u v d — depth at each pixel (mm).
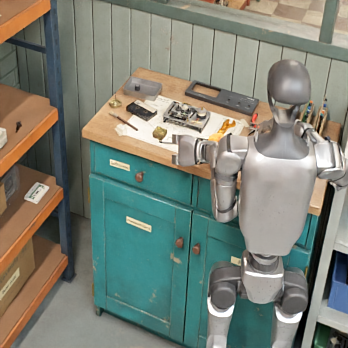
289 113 1495
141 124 2091
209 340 1921
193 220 2034
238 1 5192
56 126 2279
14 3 1940
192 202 2029
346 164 1573
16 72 2755
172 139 1832
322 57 2125
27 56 2702
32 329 2462
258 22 2199
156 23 2344
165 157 1946
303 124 1794
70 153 2866
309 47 2119
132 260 2264
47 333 2451
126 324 2512
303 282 1747
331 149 1507
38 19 2581
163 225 2113
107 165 2111
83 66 2594
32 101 2261
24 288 2440
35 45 2162
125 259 2278
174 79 2369
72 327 2482
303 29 2172
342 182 1617
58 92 2214
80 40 2538
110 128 2059
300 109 2253
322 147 1504
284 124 1456
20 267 2394
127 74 2515
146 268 2251
